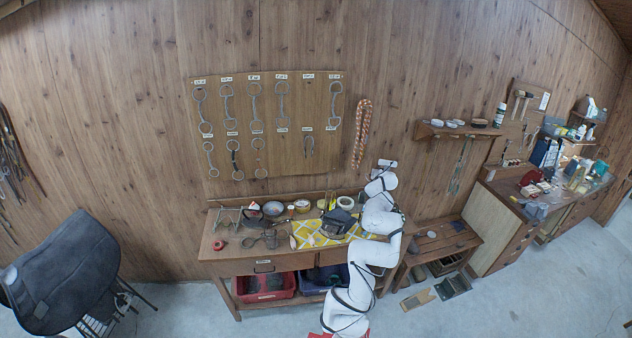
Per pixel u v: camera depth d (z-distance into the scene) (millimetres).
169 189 1281
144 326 1347
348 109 1256
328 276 1675
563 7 1036
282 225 1301
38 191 1014
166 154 1162
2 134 732
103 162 1077
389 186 992
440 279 1899
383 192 1004
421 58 1163
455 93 1326
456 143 1557
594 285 1453
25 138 819
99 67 816
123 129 1020
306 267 1247
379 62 1139
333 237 1212
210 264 1114
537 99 1477
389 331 1508
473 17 1055
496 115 1377
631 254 1624
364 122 1257
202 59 955
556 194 1587
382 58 1130
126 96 938
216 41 927
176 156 1184
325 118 1238
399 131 1401
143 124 1040
